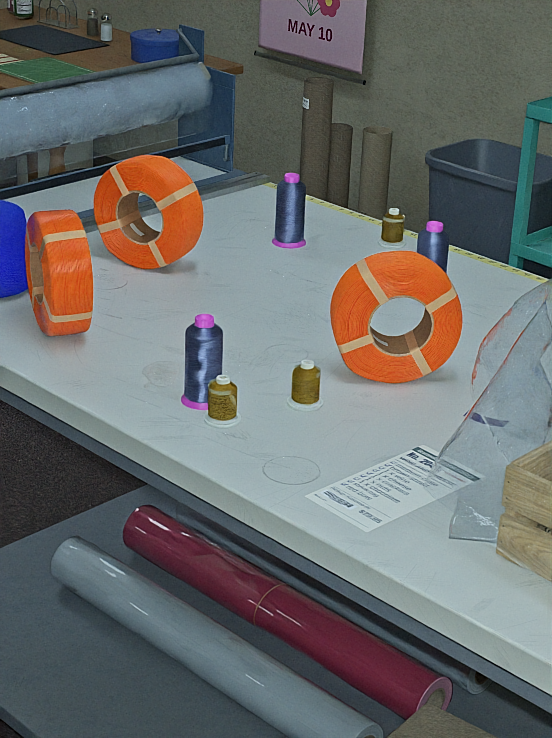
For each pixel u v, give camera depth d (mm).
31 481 3613
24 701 2535
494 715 2551
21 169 5472
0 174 5651
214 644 2550
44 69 4240
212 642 2554
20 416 3922
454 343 2088
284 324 2291
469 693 2603
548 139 4223
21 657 2646
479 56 4313
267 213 2757
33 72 4204
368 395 2077
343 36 4614
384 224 2612
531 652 1543
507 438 1975
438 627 1630
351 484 1846
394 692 2490
